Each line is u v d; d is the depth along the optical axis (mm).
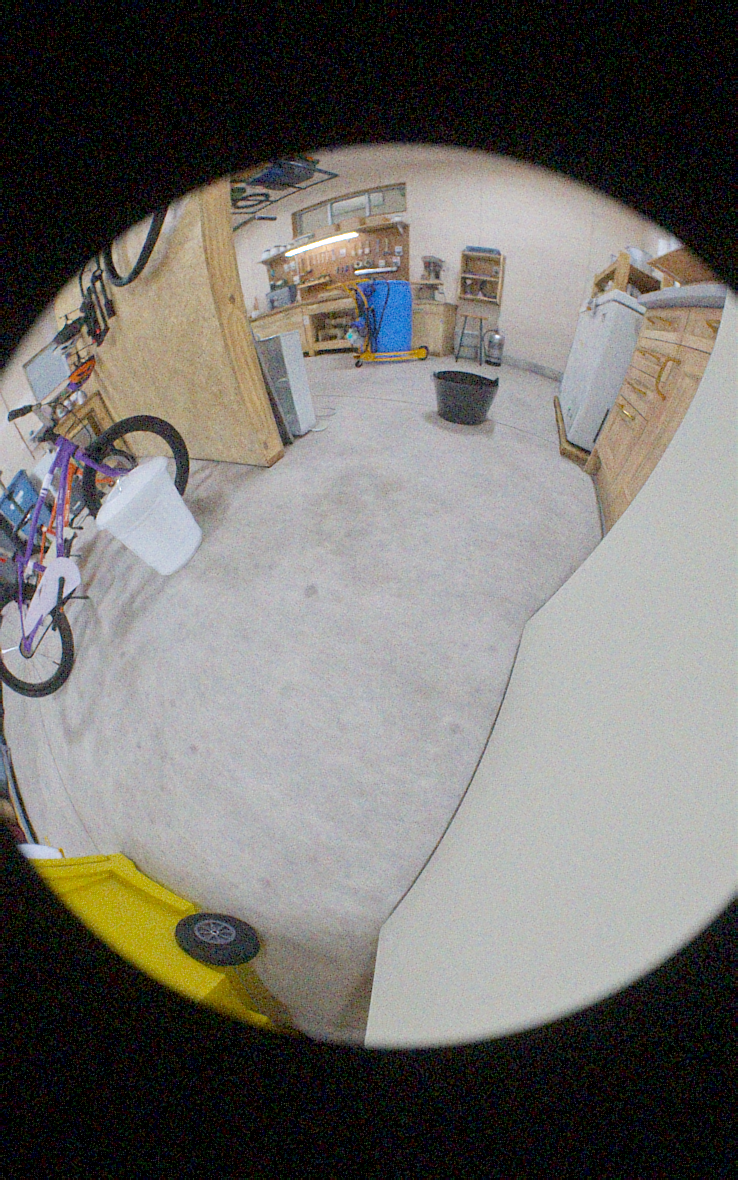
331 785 416
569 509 791
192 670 522
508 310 1556
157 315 262
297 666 538
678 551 124
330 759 443
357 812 389
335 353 2469
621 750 120
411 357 1847
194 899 189
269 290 1803
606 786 113
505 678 520
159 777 369
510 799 230
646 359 321
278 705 494
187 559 687
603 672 191
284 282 1627
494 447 979
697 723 65
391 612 601
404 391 1359
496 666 534
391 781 423
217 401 655
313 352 2419
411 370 1706
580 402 779
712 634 75
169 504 547
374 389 1394
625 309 268
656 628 136
